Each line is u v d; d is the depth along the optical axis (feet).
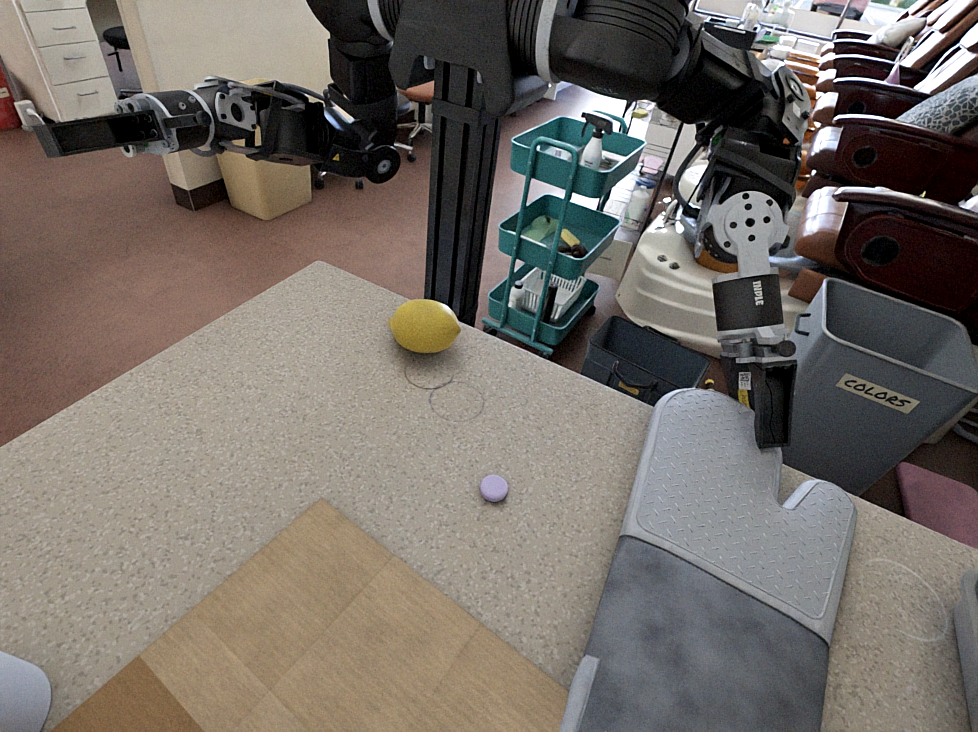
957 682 1.106
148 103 1.555
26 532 1.106
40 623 0.981
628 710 0.903
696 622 1.028
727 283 1.488
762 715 0.908
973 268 4.615
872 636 1.163
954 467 5.769
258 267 7.015
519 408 1.565
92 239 7.041
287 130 2.008
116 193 8.051
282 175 7.798
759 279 1.445
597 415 1.583
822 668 1.028
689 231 6.198
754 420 1.462
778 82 1.745
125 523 1.150
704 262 6.552
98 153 9.020
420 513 1.261
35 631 0.970
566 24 1.450
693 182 6.218
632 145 5.547
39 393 4.996
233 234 7.561
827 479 4.743
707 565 1.153
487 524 1.260
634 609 1.061
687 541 1.193
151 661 0.946
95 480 1.218
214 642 0.983
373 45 1.920
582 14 1.462
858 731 1.013
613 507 1.341
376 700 0.945
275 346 1.637
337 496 1.267
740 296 1.465
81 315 5.889
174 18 6.533
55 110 9.258
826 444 4.541
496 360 1.716
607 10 1.399
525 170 5.022
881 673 1.103
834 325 4.951
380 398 1.526
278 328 1.703
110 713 0.880
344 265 7.302
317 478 1.298
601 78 1.483
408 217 8.598
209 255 7.088
